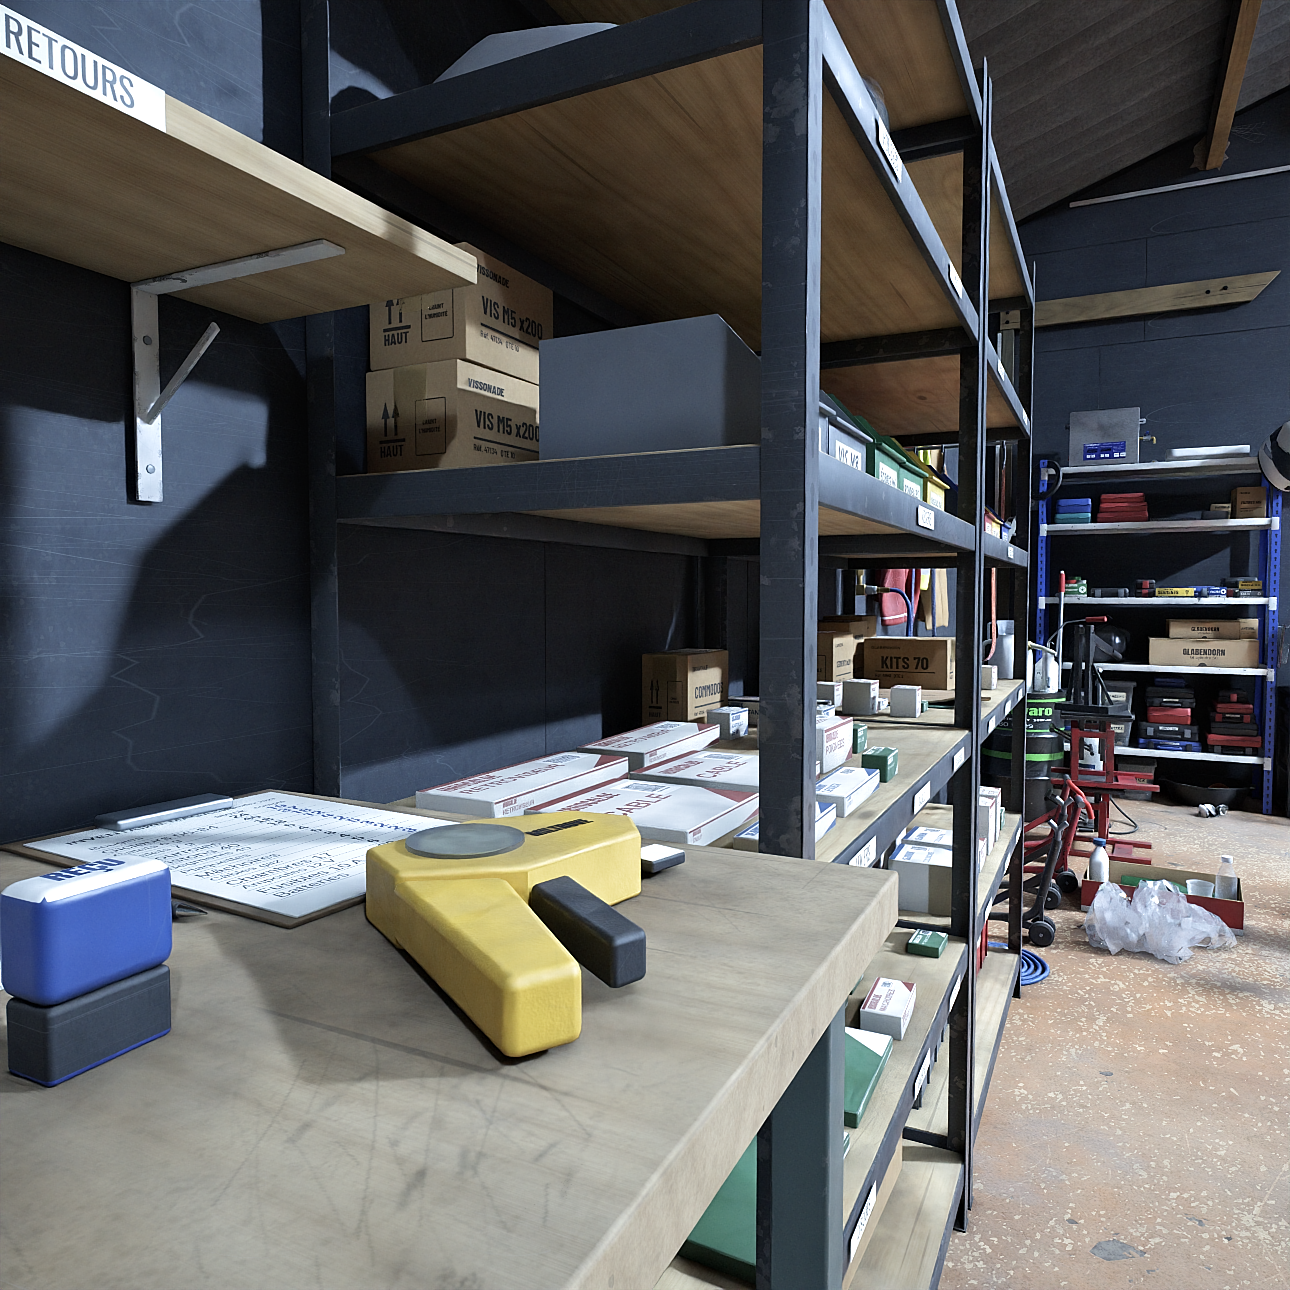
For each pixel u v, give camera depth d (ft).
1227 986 8.473
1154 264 16.771
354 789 3.279
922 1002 4.390
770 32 2.239
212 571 2.744
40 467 2.300
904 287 4.433
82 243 2.199
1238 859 12.540
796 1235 1.993
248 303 2.652
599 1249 0.868
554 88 2.521
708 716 4.787
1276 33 14.052
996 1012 7.067
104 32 2.420
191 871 2.001
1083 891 10.482
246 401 2.838
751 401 2.518
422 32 3.510
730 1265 2.624
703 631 5.853
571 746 4.591
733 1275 2.623
